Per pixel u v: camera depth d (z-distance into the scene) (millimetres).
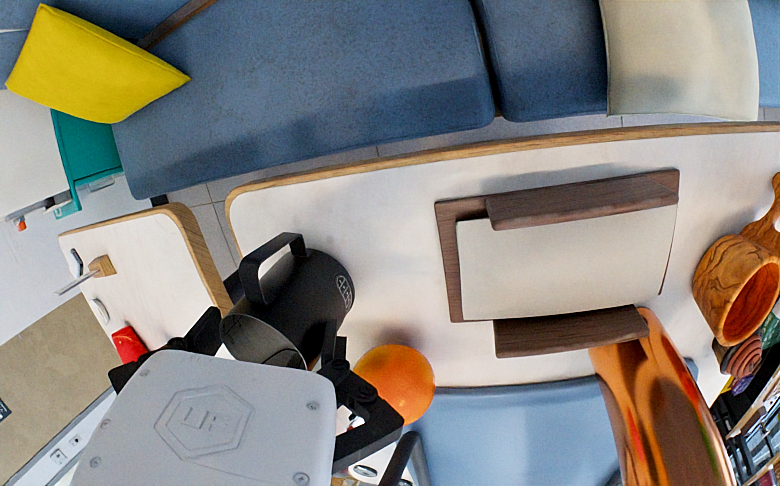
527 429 240
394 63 431
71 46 318
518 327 190
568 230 160
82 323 1646
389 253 231
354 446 105
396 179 209
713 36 158
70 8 307
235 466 73
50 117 583
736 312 104
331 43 449
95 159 737
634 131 140
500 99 416
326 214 237
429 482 316
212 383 110
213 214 1320
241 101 541
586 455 229
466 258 191
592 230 154
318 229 245
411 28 403
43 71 330
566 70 346
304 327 178
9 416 825
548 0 316
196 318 368
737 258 95
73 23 300
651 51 224
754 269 76
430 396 204
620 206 119
